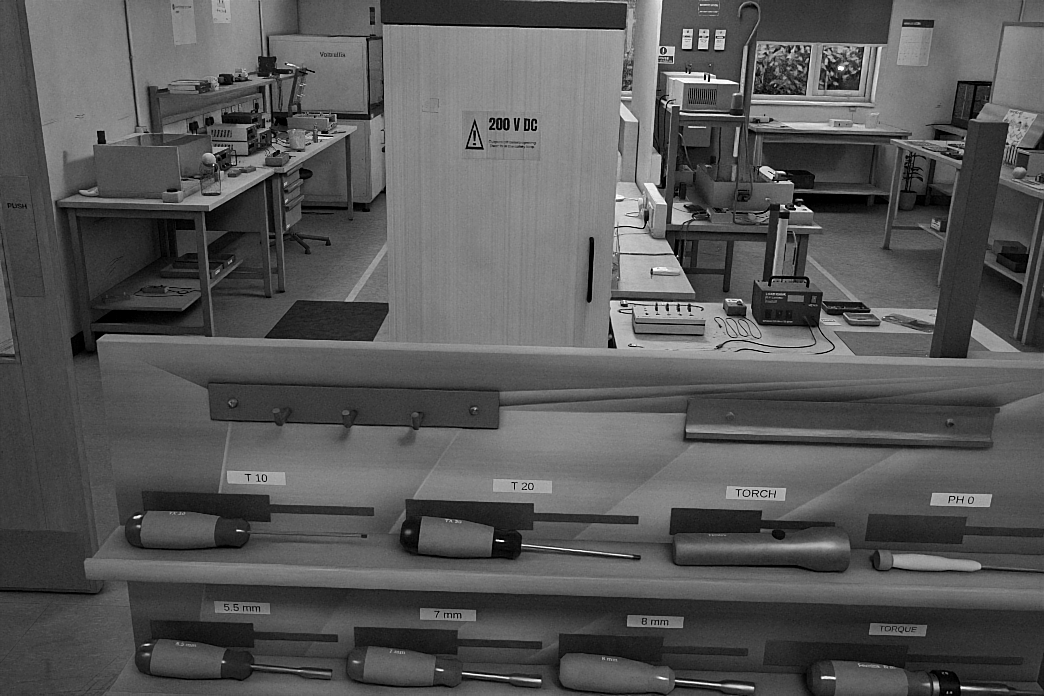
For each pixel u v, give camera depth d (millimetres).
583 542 831
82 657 2671
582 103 2412
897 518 821
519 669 870
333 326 5518
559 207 2498
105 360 792
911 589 765
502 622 864
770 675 870
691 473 812
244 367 791
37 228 2588
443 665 839
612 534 833
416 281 2572
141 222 5761
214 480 825
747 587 768
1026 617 849
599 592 773
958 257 1211
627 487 818
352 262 6954
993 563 813
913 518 820
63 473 2823
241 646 879
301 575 775
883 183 9638
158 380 797
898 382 781
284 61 8286
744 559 788
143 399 803
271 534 805
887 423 792
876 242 7982
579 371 785
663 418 797
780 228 4209
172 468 823
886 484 811
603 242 2525
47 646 2714
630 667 833
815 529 792
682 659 872
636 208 4878
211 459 819
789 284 3083
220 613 868
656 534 832
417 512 830
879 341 2913
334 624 869
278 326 5498
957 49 9212
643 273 3636
